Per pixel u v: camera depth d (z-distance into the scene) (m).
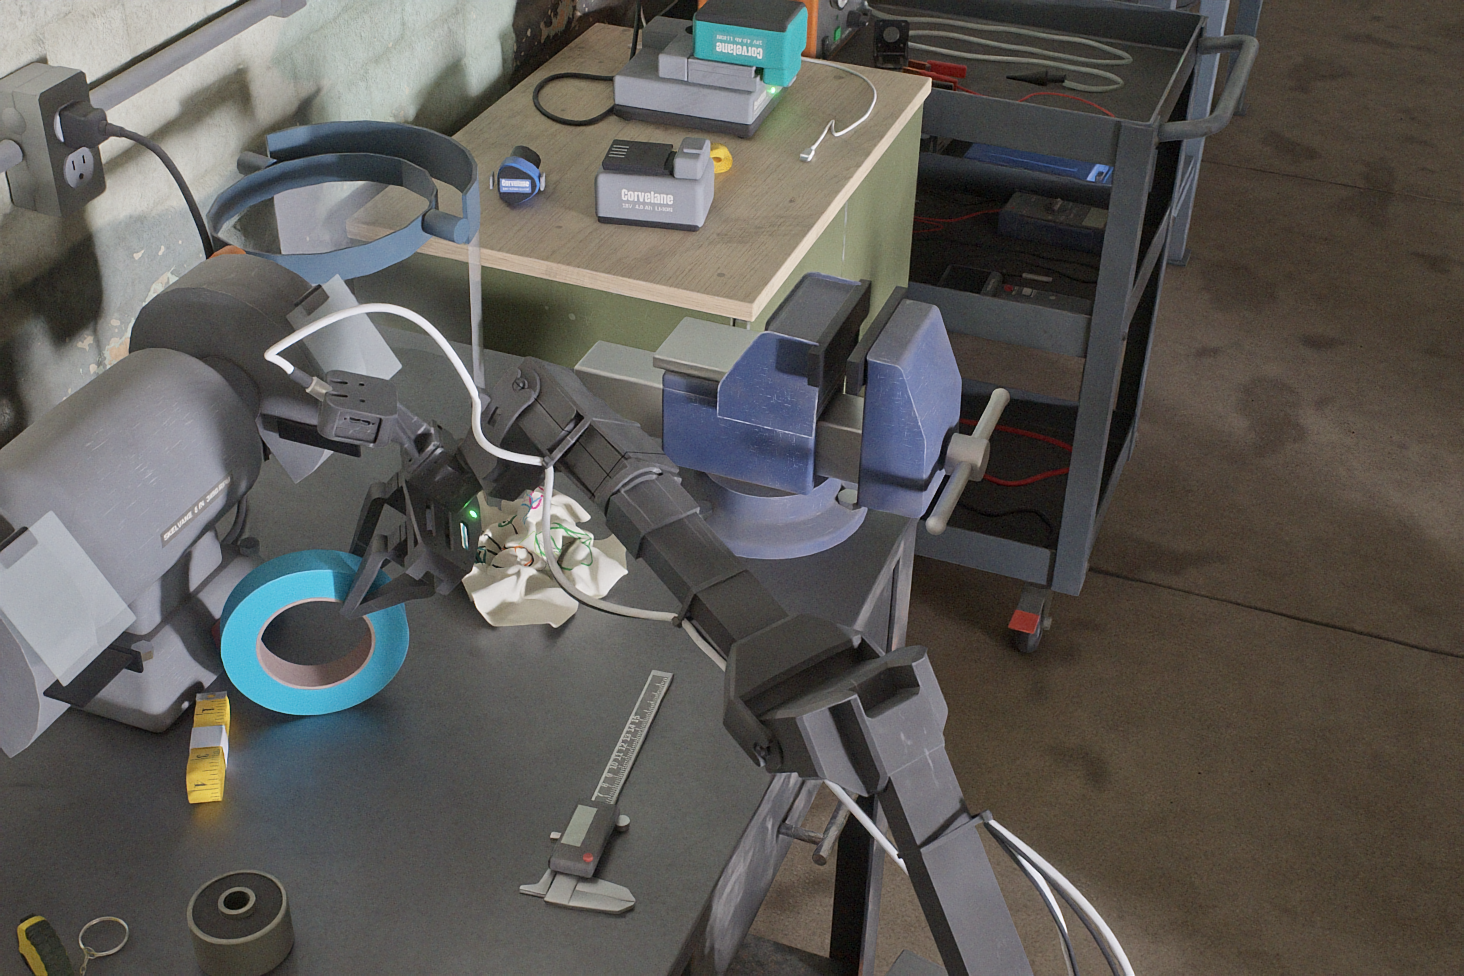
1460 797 2.535
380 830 1.224
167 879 1.184
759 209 1.960
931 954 2.283
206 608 1.326
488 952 1.141
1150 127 2.279
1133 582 2.921
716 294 1.803
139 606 1.278
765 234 1.912
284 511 1.521
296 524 1.506
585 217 1.935
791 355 1.403
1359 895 2.381
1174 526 3.050
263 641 1.383
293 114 1.847
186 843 1.211
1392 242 3.930
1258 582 2.929
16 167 1.460
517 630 1.400
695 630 1.119
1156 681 2.723
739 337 1.499
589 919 1.165
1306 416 3.343
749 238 1.904
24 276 1.519
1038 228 2.728
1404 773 2.572
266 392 1.386
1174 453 3.232
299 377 1.169
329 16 1.863
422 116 2.088
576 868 1.184
